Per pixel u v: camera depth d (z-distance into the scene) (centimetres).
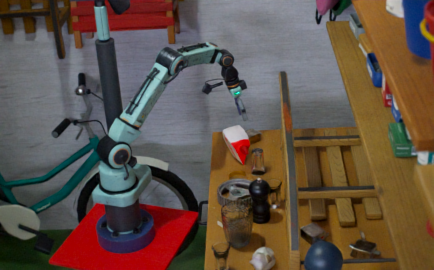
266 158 227.8
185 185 291.1
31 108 307.0
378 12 138.9
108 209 205.7
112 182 199.9
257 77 297.6
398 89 109.0
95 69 297.6
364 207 198.6
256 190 192.7
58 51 268.0
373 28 131.6
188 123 308.6
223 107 304.6
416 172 83.7
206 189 324.4
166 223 219.2
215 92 301.3
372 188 200.9
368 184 207.5
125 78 299.3
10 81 301.1
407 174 143.3
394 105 163.1
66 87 301.9
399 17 136.0
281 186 213.3
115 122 199.4
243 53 292.7
